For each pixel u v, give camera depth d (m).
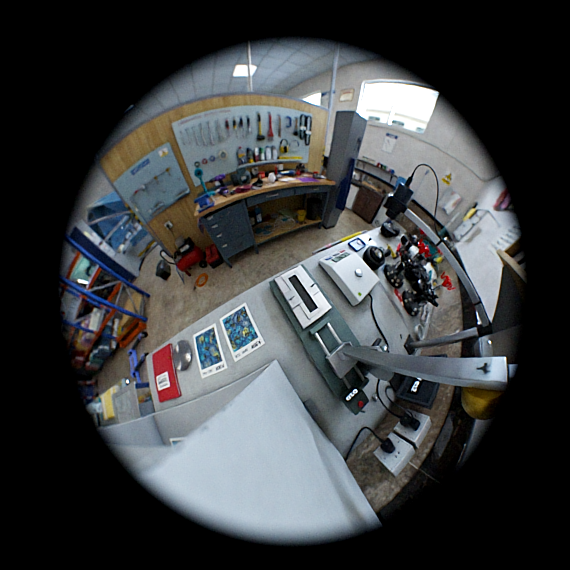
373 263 0.458
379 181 1.639
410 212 0.176
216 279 1.369
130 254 1.131
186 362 0.270
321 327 0.311
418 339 0.331
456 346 0.140
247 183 1.000
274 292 0.393
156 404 0.156
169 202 0.681
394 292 0.445
